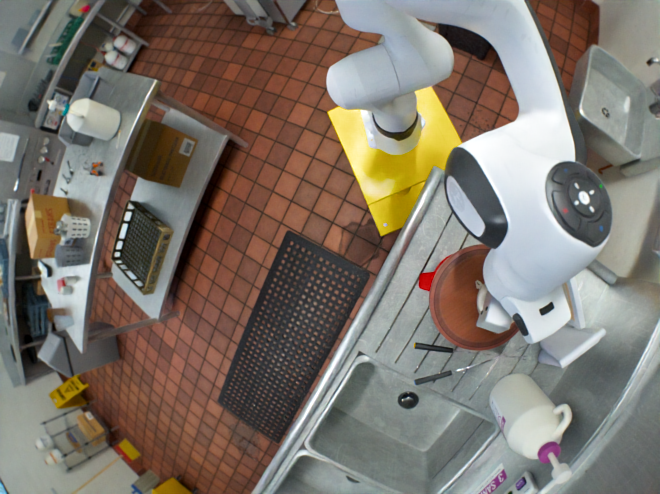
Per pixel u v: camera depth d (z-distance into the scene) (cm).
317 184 170.7
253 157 179.6
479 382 71.4
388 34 37.6
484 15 18.1
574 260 17.5
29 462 92.4
